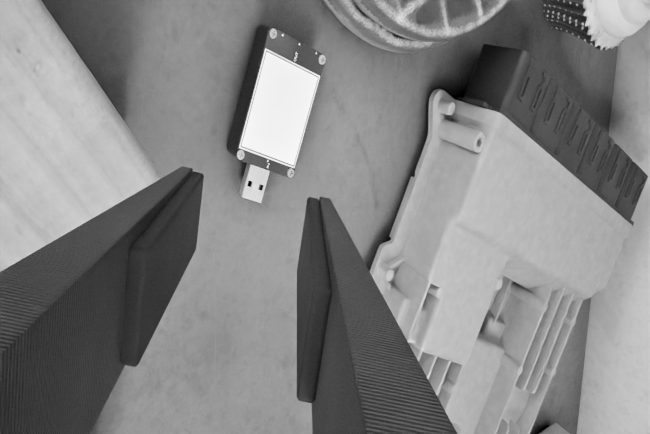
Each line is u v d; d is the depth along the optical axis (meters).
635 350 0.456
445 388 0.348
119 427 0.267
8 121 0.130
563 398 0.497
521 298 0.386
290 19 0.262
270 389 0.312
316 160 0.290
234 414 0.303
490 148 0.296
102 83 0.224
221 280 0.277
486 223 0.310
